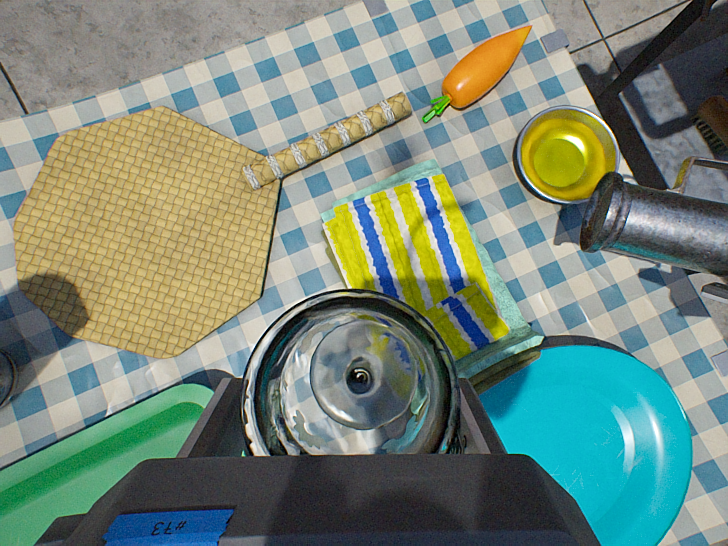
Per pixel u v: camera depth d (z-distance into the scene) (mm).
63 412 452
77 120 494
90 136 485
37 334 461
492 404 441
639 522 426
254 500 102
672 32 949
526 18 535
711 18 1426
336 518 98
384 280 464
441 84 519
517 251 494
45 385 455
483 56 479
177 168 483
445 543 95
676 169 1118
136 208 476
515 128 515
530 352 420
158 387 458
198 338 460
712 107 1089
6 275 468
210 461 112
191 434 140
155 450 447
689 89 1149
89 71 1321
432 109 497
